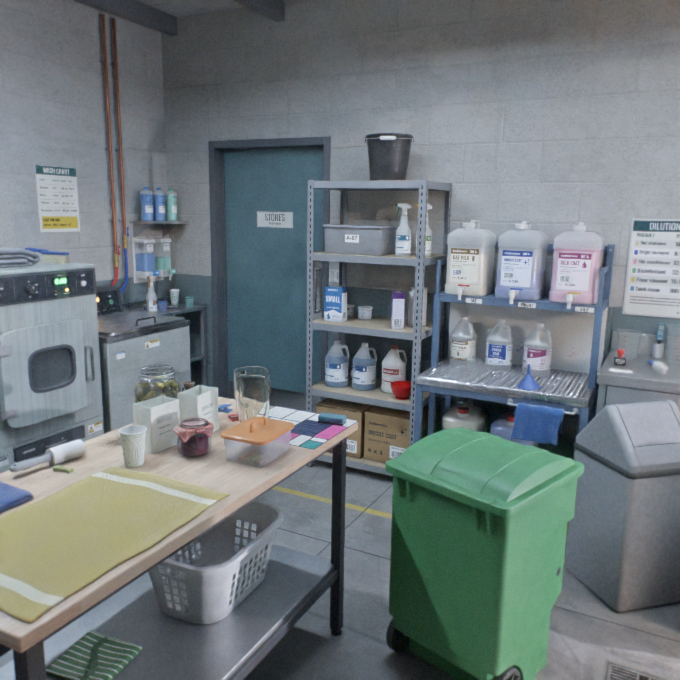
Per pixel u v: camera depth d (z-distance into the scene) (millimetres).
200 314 4878
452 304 3972
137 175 4624
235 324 4949
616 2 3359
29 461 1881
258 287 4795
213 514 1652
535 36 3557
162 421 2067
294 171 4494
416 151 3969
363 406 4092
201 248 4851
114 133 4402
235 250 4834
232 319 4955
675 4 3243
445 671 2333
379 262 3702
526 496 2000
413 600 2266
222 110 4563
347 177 4208
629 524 2612
